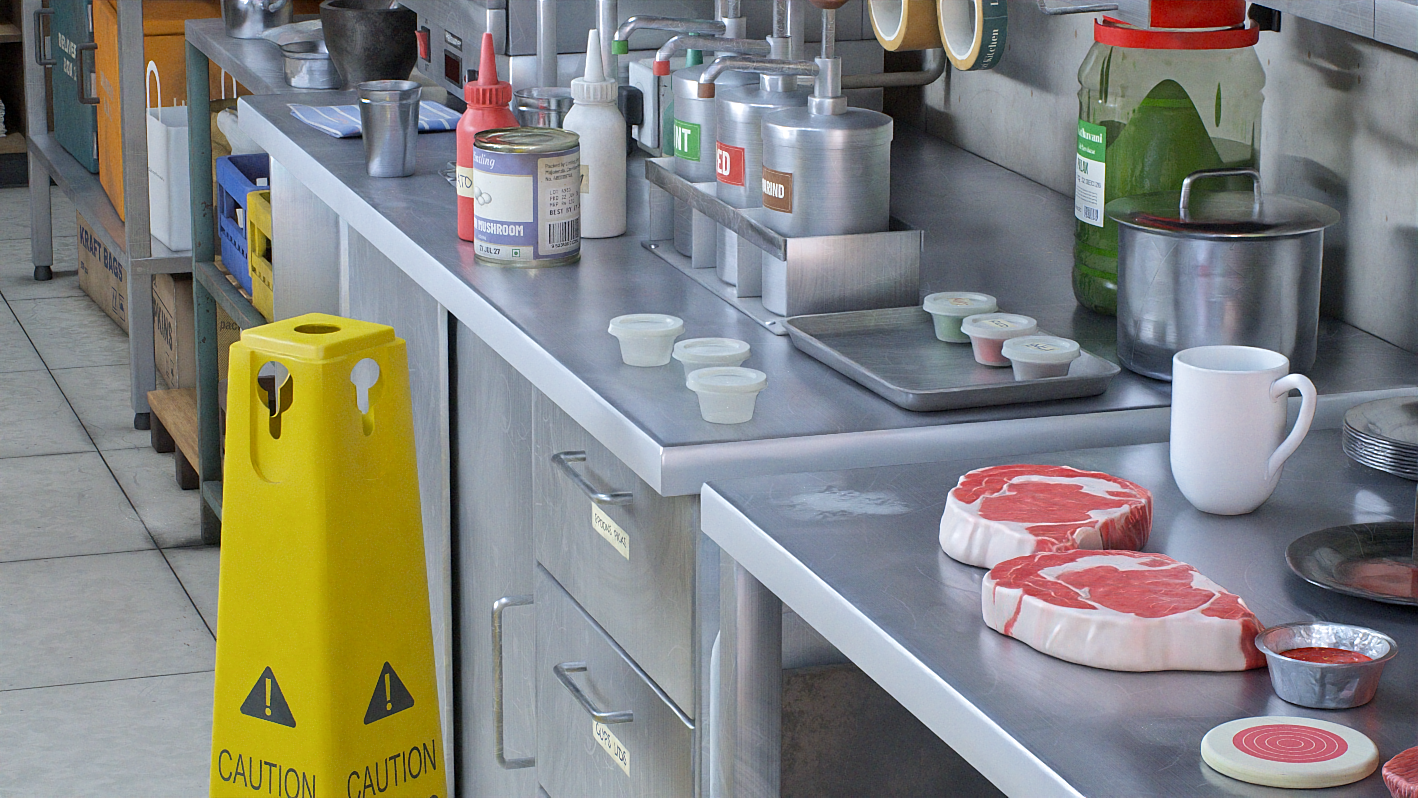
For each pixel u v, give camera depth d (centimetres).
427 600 289.4
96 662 493.1
